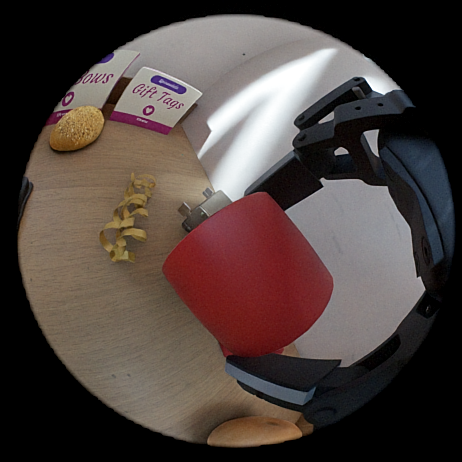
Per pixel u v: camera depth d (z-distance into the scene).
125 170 0.103
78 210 0.056
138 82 0.072
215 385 0.061
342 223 0.124
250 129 0.170
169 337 0.069
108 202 0.080
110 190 0.084
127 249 0.080
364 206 0.107
